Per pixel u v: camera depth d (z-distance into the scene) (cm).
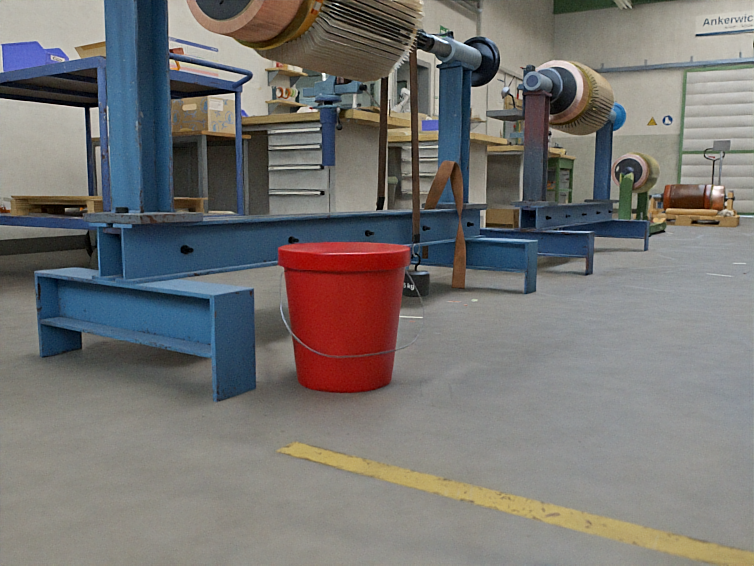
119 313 150.2
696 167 1207.5
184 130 377.2
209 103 373.4
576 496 89.0
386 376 139.0
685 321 210.7
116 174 143.7
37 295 158.9
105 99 256.5
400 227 230.8
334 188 383.5
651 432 112.8
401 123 410.5
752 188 1164.6
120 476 94.3
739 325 204.5
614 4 1241.8
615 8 1253.2
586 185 1320.2
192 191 521.7
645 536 78.3
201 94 334.3
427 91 874.9
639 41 1238.3
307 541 77.3
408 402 128.8
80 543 76.1
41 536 77.4
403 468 97.8
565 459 101.4
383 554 74.6
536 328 199.0
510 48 1117.0
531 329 197.5
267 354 165.8
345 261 126.9
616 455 102.9
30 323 201.8
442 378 145.4
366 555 74.3
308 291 131.2
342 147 386.7
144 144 145.4
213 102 375.9
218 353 127.3
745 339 184.8
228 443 107.2
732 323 207.6
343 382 133.8
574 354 167.3
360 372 134.0
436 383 141.6
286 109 631.7
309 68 193.3
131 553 74.2
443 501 87.5
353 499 88.0
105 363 155.9
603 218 462.4
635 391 136.2
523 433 112.4
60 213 318.2
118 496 88.1
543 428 114.8
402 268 136.7
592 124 388.4
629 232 474.6
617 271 343.5
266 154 480.2
